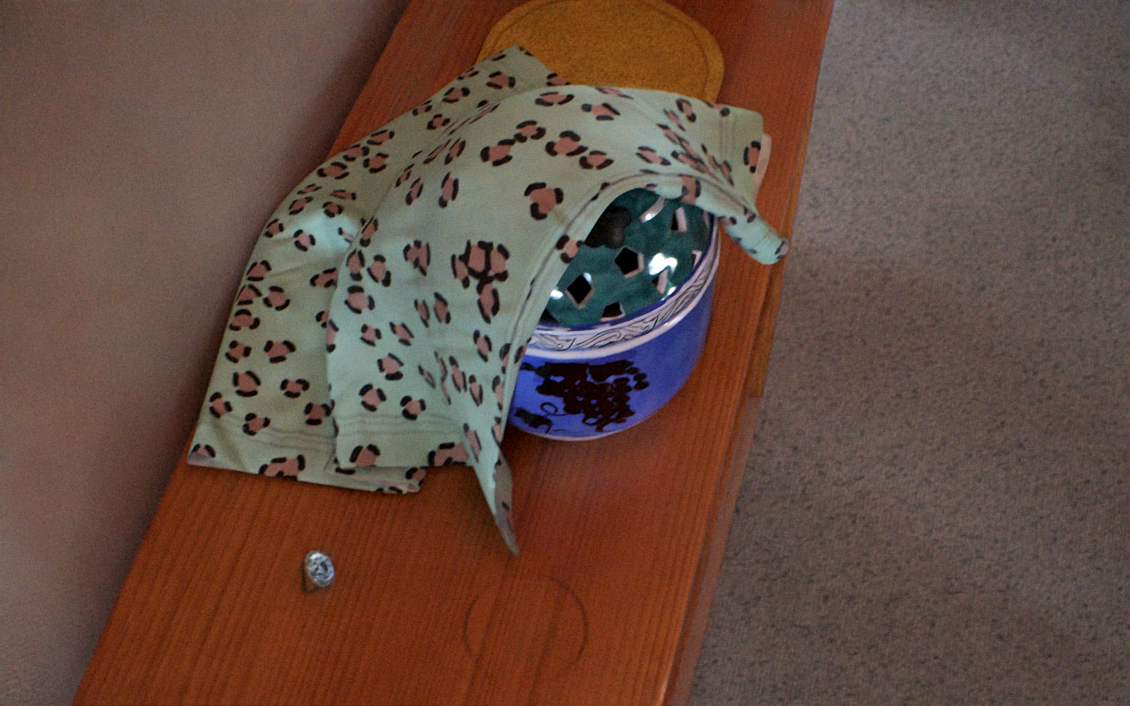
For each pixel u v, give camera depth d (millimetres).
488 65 697
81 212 509
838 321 1729
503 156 489
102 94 500
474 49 725
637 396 546
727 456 1215
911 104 1929
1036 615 1521
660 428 600
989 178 1856
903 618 1521
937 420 1653
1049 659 1493
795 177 1227
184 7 545
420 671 544
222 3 579
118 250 546
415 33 733
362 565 568
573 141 486
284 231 650
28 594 534
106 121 509
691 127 545
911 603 1531
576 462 592
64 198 493
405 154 675
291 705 537
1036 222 1816
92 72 488
